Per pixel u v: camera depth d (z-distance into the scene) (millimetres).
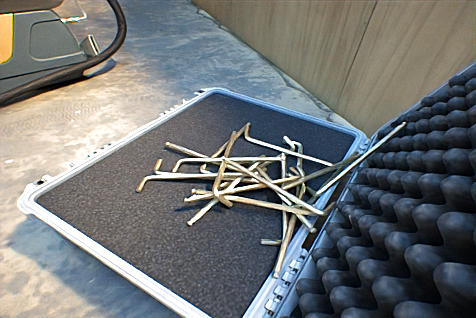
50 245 535
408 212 256
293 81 1117
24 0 817
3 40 836
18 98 941
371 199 332
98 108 914
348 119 894
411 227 258
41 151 741
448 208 225
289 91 1059
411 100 672
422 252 191
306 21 949
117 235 395
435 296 187
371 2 699
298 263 361
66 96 964
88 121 855
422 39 608
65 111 892
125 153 530
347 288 234
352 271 267
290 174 461
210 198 454
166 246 385
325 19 863
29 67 919
